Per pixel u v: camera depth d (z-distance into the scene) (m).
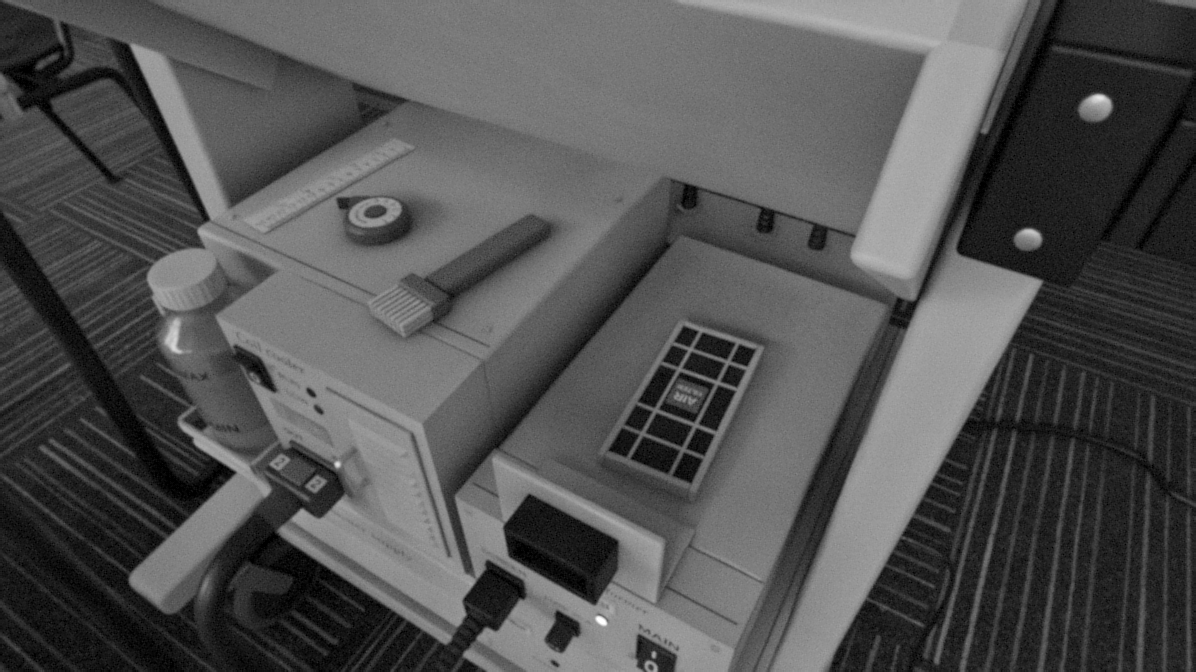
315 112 0.654
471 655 0.663
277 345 0.473
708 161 0.337
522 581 0.498
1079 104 0.198
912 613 0.888
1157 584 0.914
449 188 0.606
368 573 0.714
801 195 0.349
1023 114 0.207
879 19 0.102
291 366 0.478
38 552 0.454
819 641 0.547
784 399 0.528
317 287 0.515
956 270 0.302
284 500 0.539
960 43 0.098
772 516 0.458
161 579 0.708
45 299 0.619
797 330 0.580
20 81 1.374
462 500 0.467
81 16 0.454
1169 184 0.199
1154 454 1.059
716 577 0.428
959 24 0.098
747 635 0.486
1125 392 1.146
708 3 0.112
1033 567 0.931
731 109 0.190
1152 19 0.202
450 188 0.606
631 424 0.497
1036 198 0.219
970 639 0.864
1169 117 0.190
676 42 0.140
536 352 0.527
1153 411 1.118
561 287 0.525
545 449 0.496
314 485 0.544
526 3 0.148
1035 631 0.871
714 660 0.419
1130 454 1.051
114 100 1.885
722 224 0.726
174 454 1.063
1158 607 0.892
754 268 0.636
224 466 1.047
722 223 0.727
